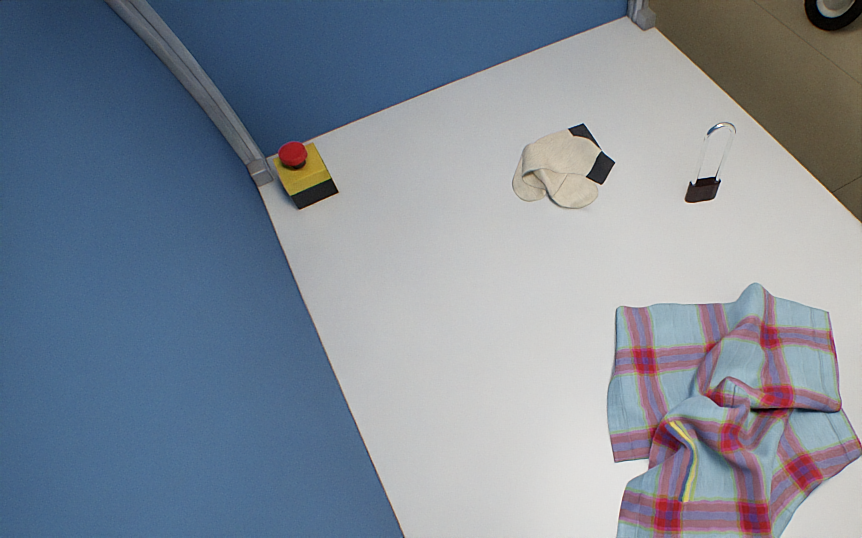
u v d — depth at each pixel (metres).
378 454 0.651
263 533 0.286
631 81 0.943
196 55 0.718
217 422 0.300
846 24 2.188
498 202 0.824
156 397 0.253
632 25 1.015
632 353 0.684
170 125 0.538
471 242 0.791
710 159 0.859
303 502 0.366
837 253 0.775
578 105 0.917
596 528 0.610
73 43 0.459
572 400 0.679
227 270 0.465
